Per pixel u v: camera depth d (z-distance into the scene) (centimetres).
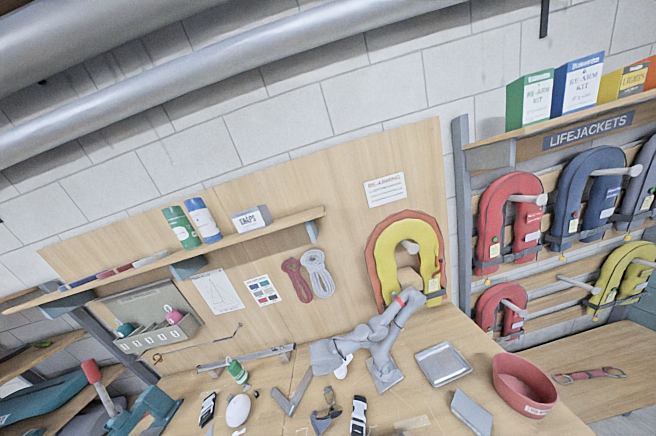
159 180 62.6
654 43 56.0
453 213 74.1
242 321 84.8
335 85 56.1
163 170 61.6
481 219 68.6
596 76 42.9
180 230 56.7
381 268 65.4
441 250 67.2
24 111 52.5
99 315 79.3
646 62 42.6
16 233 65.7
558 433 39.8
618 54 56.7
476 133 63.5
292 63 53.4
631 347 87.7
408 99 58.6
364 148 61.4
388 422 52.0
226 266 74.0
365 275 79.5
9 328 81.7
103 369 90.3
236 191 63.7
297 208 67.3
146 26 42.6
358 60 54.1
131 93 44.9
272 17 49.1
